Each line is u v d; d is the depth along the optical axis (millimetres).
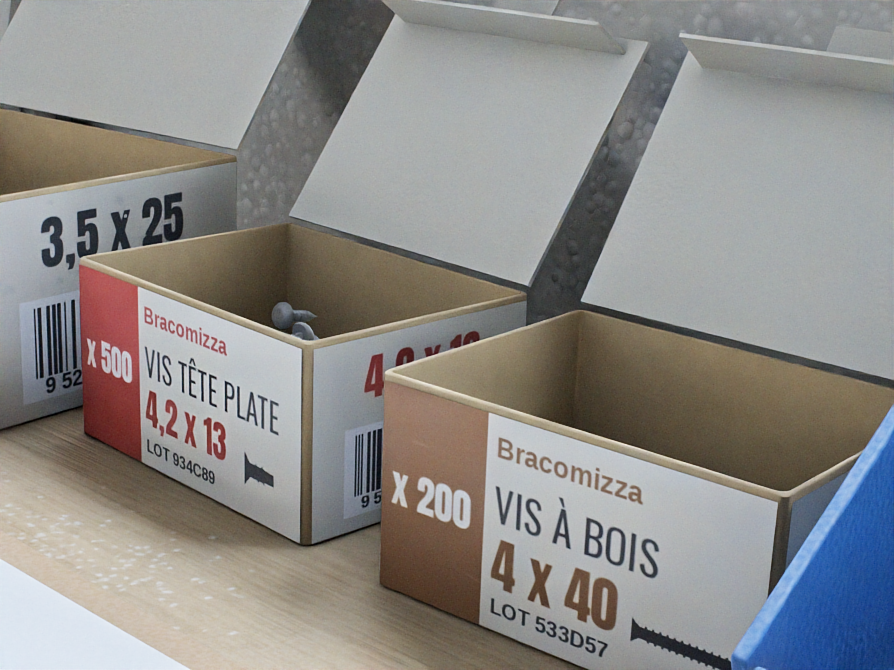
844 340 347
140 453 411
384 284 437
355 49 548
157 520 379
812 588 250
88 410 427
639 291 379
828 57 361
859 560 259
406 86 456
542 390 381
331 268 452
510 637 329
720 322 365
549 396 384
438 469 331
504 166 420
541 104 422
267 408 367
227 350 375
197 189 467
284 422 363
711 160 383
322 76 561
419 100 450
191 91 497
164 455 403
